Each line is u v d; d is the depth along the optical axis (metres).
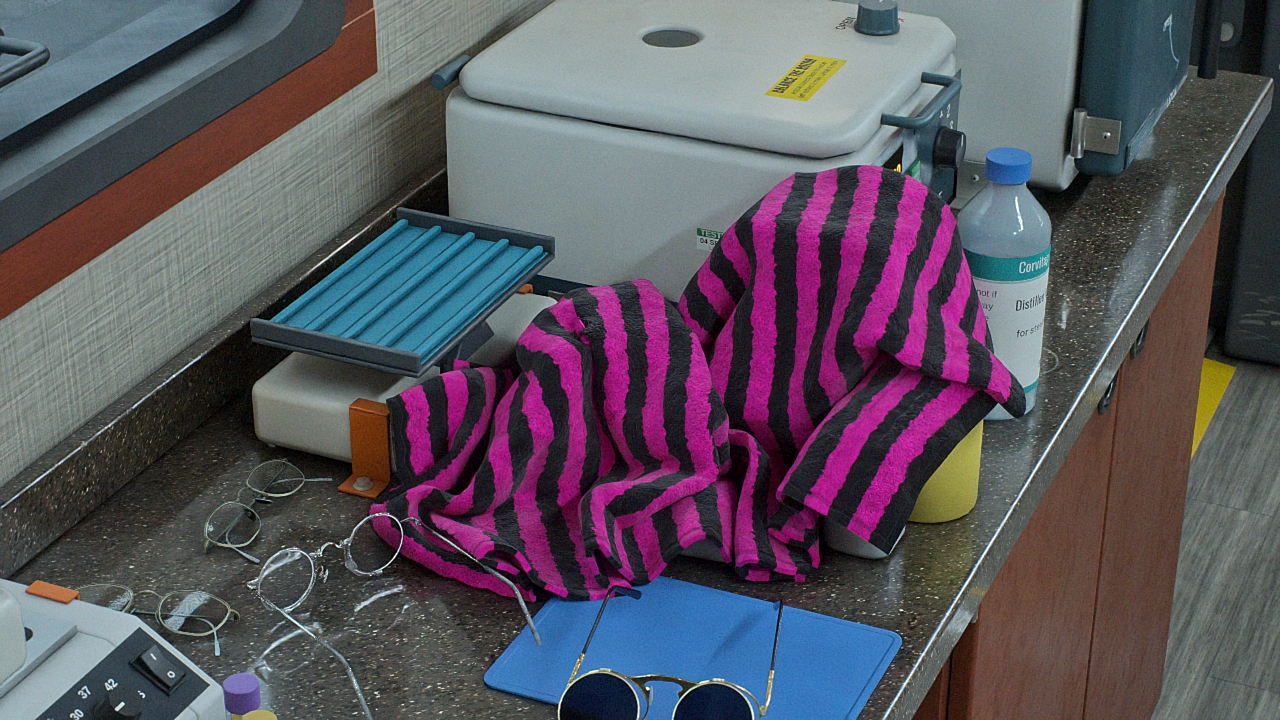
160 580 1.671
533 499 1.744
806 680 1.565
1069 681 2.300
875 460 1.642
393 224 2.087
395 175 2.116
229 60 1.822
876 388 1.687
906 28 2.058
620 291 1.784
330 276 1.857
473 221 1.933
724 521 1.679
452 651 1.596
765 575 1.665
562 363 1.719
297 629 1.618
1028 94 2.174
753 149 1.890
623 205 1.946
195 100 1.787
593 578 1.663
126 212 1.739
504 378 1.809
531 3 2.299
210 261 1.866
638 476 1.728
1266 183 3.753
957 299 1.755
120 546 1.709
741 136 1.881
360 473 1.789
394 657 1.590
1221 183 2.337
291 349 1.774
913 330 1.693
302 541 1.716
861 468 1.642
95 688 1.425
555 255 1.994
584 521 1.642
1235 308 3.863
